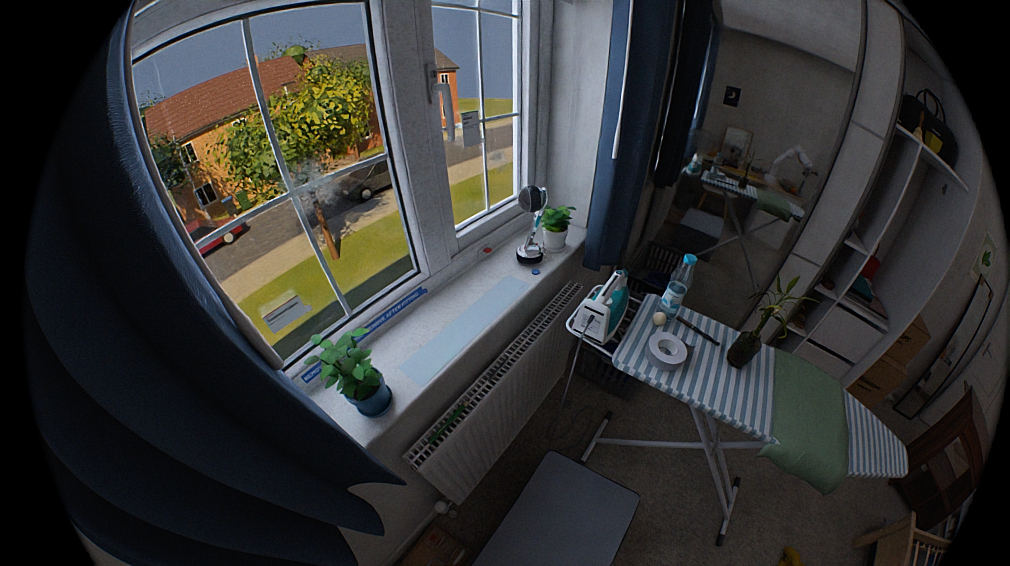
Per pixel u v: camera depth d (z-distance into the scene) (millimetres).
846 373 1220
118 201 85
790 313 1310
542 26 683
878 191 820
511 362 865
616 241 1017
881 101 479
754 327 1514
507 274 928
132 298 138
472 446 855
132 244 113
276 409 293
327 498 333
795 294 1245
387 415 577
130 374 102
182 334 185
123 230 103
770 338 1469
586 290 1544
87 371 61
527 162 991
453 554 1004
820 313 1249
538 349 976
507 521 900
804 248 1099
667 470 1255
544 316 1040
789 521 944
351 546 664
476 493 1211
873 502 821
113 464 81
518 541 848
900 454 383
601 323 699
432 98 560
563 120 926
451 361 684
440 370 665
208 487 199
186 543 150
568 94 853
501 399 885
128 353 106
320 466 427
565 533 863
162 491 126
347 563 375
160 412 122
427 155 627
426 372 658
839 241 949
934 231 589
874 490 872
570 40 724
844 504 898
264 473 225
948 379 810
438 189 706
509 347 906
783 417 555
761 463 1207
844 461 433
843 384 1214
